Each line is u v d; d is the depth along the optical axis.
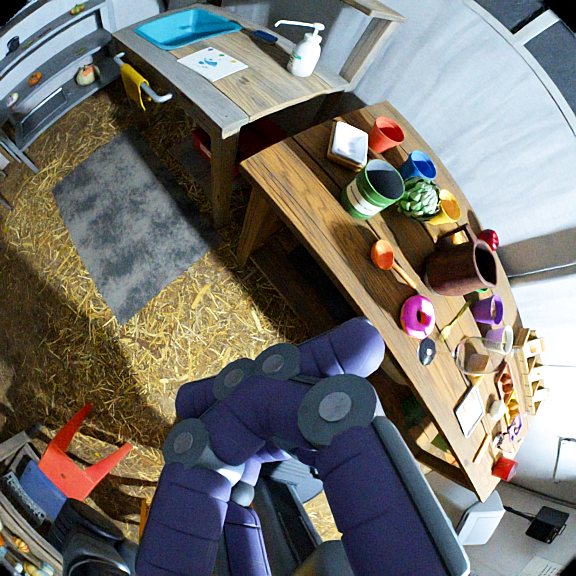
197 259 1.252
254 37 0.578
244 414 0.072
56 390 0.971
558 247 0.471
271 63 0.582
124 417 1.076
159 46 0.492
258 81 0.562
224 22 0.573
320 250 0.527
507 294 0.706
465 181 0.691
